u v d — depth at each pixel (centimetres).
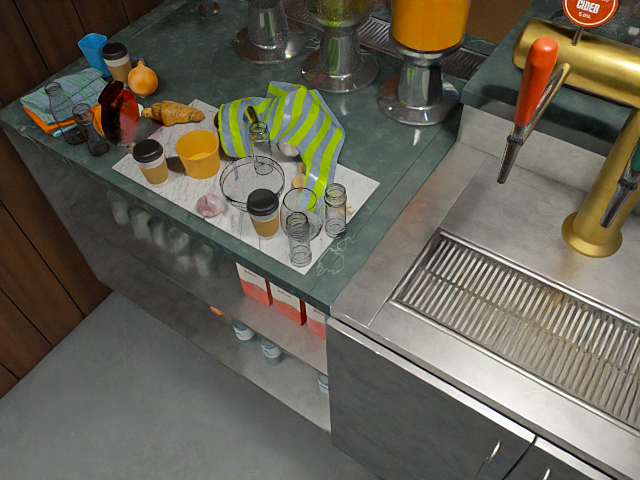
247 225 121.5
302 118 130.9
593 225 110.5
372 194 126.4
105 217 177.1
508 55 126.3
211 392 193.8
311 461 179.0
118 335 208.1
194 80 153.1
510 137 82.4
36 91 144.5
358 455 161.3
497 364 101.0
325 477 175.9
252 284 151.4
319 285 112.2
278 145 128.9
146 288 204.2
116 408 191.3
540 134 121.2
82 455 182.1
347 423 146.7
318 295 110.8
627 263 113.3
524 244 116.9
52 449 183.6
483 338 104.3
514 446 100.1
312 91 147.9
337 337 112.1
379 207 124.0
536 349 105.5
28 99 141.0
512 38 130.2
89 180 182.2
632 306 107.4
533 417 95.1
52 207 175.8
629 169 74.2
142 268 209.6
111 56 143.4
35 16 145.1
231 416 188.5
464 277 115.6
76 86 145.2
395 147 135.3
